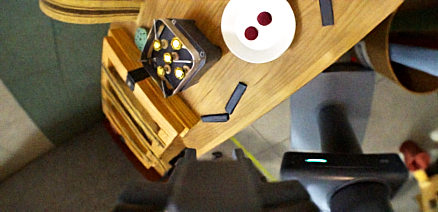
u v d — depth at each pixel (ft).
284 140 3.926
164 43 0.826
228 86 0.990
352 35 0.520
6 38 0.437
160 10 0.964
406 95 1.847
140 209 0.177
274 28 0.685
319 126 1.952
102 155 2.385
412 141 1.923
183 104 1.241
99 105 2.409
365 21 0.456
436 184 1.186
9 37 0.456
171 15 0.943
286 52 0.726
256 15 0.695
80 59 1.363
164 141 1.235
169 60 0.799
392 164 0.626
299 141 2.652
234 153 0.512
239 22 0.753
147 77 1.149
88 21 0.610
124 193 0.206
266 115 3.872
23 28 0.529
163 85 0.818
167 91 0.858
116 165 2.475
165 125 1.105
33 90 0.936
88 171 2.026
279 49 0.689
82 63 1.434
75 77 1.468
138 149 1.718
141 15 1.020
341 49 0.578
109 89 1.553
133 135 1.966
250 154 4.760
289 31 0.626
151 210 0.180
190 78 0.876
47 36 0.784
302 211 0.178
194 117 1.235
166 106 1.143
